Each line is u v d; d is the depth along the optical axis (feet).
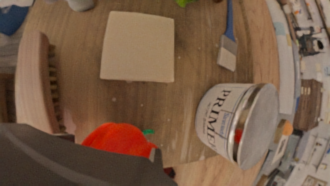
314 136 2.290
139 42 0.447
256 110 0.330
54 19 0.390
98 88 0.490
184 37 0.594
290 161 2.785
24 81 0.262
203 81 0.637
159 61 0.472
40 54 0.288
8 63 1.901
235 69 0.715
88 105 0.478
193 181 1.466
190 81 0.613
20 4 0.525
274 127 0.414
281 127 0.988
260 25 0.677
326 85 1.878
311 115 2.314
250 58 0.835
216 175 1.065
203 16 0.627
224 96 0.481
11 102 2.039
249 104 0.335
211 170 1.170
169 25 0.477
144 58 0.455
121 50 0.428
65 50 0.431
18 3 0.483
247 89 0.404
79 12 0.432
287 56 0.669
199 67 0.626
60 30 0.411
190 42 0.605
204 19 0.630
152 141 0.570
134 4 0.510
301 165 2.470
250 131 0.328
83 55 0.461
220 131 0.422
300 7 2.558
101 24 0.474
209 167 1.219
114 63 0.424
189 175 1.609
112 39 0.415
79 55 0.455
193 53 0.612
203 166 1.336
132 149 0.308
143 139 0.360
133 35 0.438
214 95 0.547
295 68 1.107
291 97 0.750
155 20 0.459
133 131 0.355
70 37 0.433
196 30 0.614
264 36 0.662
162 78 0.477
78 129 0.465
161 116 0.577
